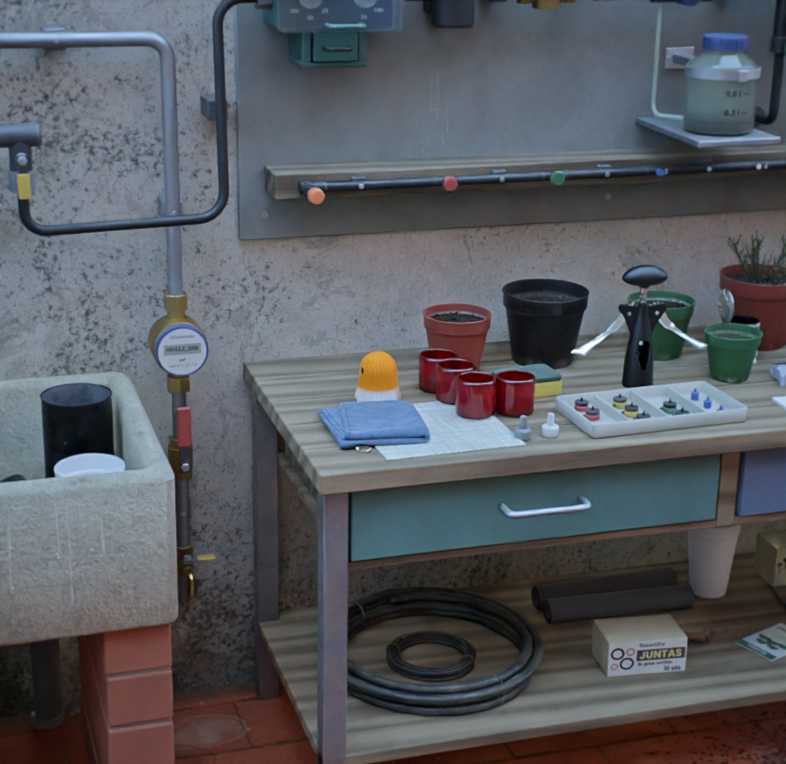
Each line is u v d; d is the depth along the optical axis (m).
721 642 2.622
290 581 2.727
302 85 2.443
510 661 2.548
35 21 2.308
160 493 2.054
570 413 2.309
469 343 2.475
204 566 2.671
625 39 2.577
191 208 2.466
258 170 2.466
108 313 2.482
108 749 2.178
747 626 2.677
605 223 2.684
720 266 2.780
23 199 2.246
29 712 2.662
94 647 2.285
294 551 2.710
